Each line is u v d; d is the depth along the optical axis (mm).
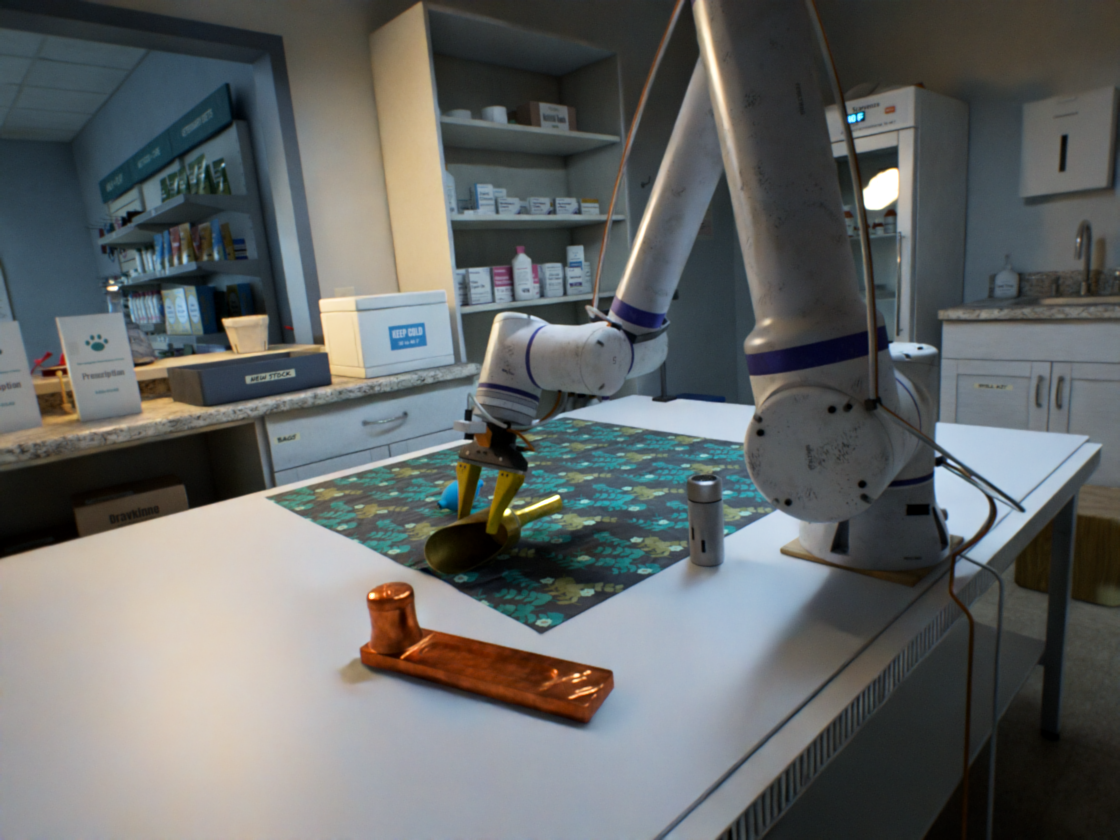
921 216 2685
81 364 1579
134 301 4498
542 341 1016
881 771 1244
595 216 2672
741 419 1906
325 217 2279
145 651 878
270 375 1761
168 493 1687
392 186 2384
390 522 1290
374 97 2358
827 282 744
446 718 691
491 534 1134
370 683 764
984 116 2932
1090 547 2158
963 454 1421
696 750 616
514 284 2534
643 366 1103
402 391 1987
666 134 3428
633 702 692
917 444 842
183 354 3969
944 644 1624
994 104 2898
